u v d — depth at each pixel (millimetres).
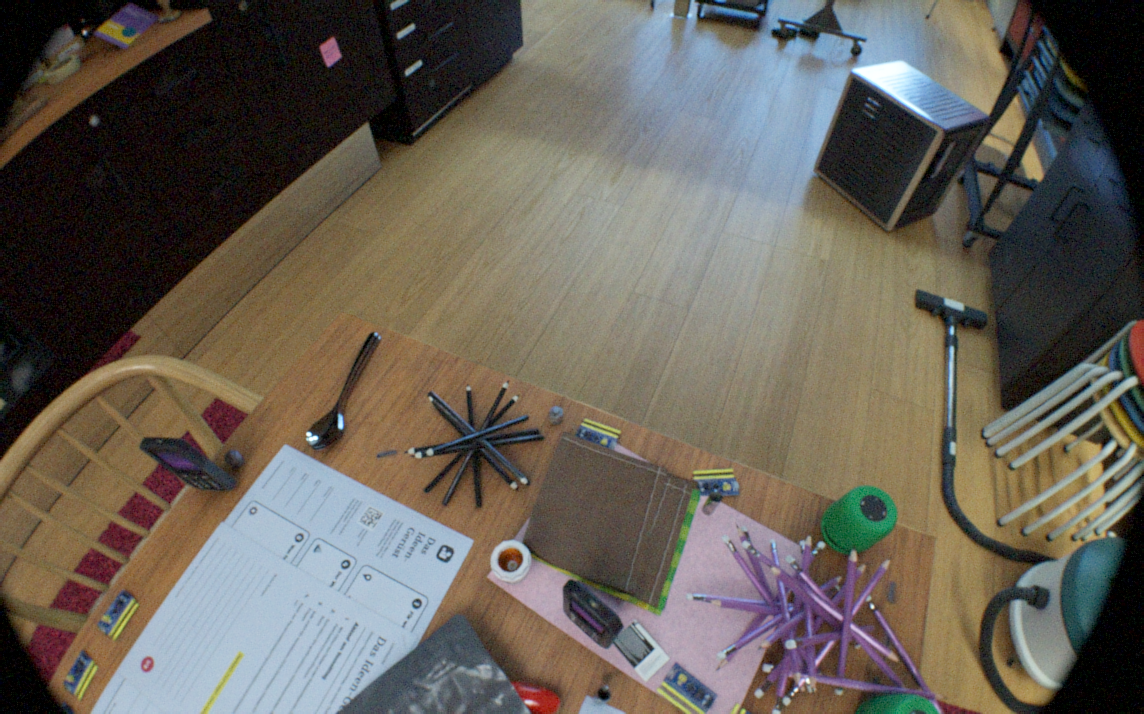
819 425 1524
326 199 2096
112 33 1132
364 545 606
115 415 808
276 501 638
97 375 760
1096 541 961
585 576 566
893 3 3672
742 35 3154
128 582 575
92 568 1277
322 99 1767
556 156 2351
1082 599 886
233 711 497
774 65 2899
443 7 2168
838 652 525
